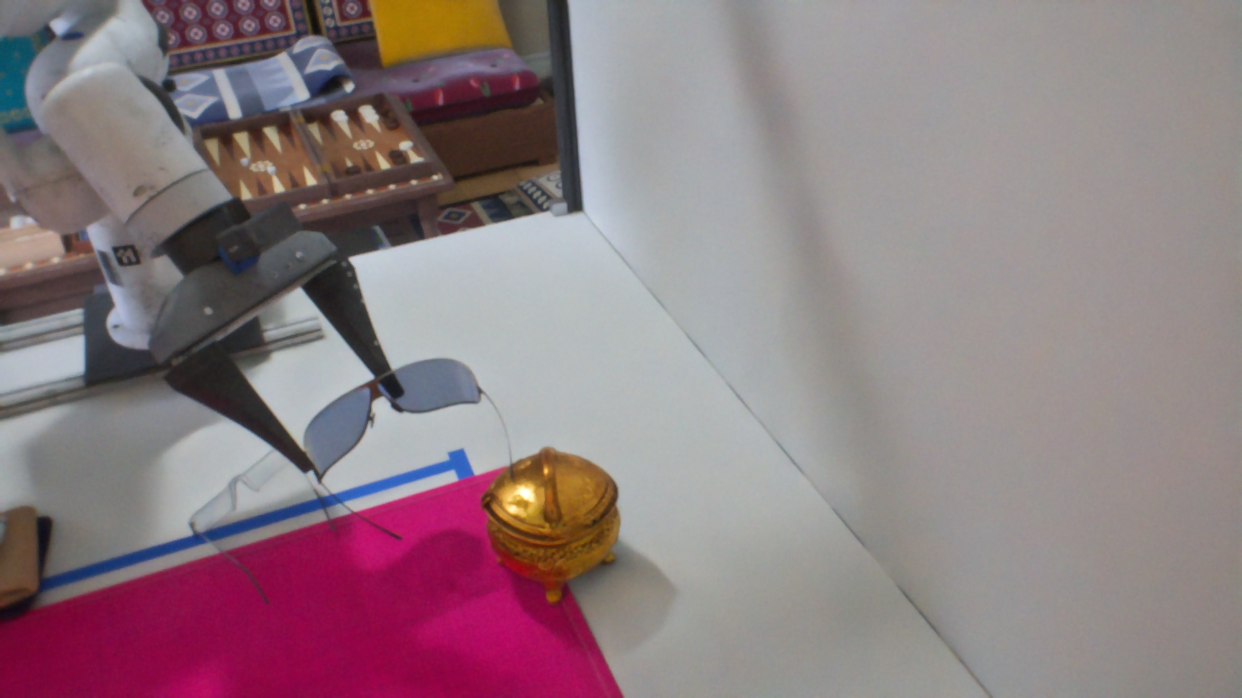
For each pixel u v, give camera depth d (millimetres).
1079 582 646
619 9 1097
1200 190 491
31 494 993
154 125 780
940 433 745
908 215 713
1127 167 528
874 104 716
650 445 1013
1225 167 476
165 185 773
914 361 752
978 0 596
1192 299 512
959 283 680
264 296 810
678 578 876
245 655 829
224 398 768
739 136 916
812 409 922
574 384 1095
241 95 3071
